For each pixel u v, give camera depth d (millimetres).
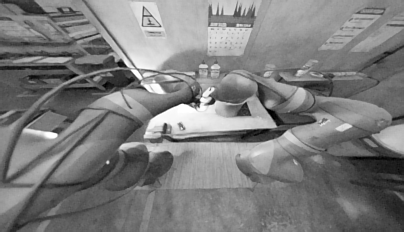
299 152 394
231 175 724
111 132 199
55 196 140
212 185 681
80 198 1136
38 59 1860
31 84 2280
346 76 1025
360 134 290
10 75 2896
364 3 593
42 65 1781
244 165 689
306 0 562
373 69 1119
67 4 5395
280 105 335
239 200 1164
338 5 593
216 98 438
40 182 126
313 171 1396
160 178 699
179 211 1087
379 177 1368
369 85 1404
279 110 361
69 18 5454
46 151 137
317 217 1086
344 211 1125
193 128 934
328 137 335
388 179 1258
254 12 590
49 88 2526
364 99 1455
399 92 1194
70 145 152
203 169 746
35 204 126
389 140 1013
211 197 1175
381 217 1101
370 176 1374
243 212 1096
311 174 1370
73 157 154
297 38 748
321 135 345
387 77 1264
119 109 219
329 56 916
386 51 914
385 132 1052
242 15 599
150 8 542
